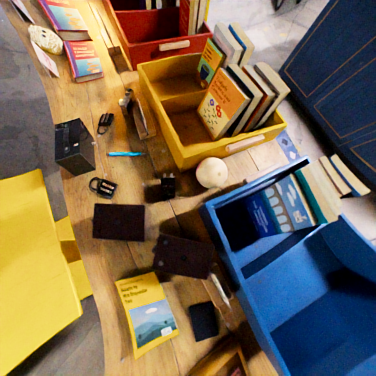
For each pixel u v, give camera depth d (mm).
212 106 491
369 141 1324
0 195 462
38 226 444
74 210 458
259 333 348
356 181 353
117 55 676
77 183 483
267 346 329
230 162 551
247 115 455
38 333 379
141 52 580
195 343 384
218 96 451
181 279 435
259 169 555
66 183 479
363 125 1321
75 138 398
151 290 392
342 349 342
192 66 614
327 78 1401
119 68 649
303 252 474
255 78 406
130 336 376
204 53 527
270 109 457
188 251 338
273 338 385
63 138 385
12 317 386
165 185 458
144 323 364
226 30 451
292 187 323
